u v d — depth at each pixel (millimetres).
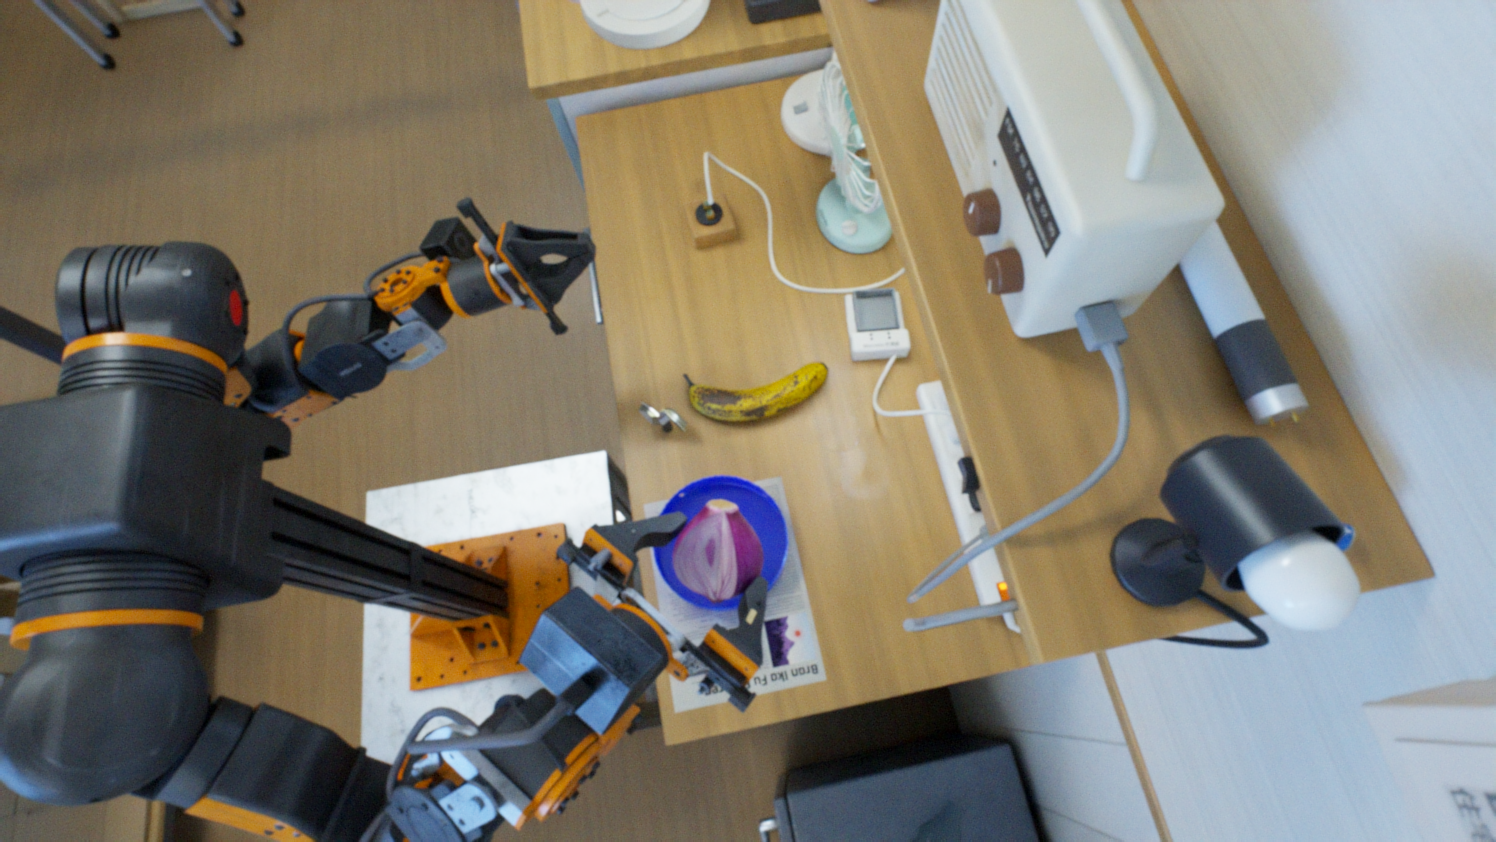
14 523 469
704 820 1498
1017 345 425
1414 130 337
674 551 587
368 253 2011
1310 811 505
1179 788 679
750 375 970
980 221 404
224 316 596
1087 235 329
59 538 472
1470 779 240
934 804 1104
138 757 461
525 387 1853
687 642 535
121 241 2055
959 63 421
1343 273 390
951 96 444
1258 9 410
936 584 498
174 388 552
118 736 458
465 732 439
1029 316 399
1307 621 268
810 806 1109
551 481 1270
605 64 1102
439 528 1248
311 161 2130
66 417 494
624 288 1023
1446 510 360
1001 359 422
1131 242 339
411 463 1792
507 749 436
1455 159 322
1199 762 635
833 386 960
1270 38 406
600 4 744
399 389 1864
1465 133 315
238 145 2160
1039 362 420
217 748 501
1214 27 445
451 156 2118
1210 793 628
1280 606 271
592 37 1122
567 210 2038
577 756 445
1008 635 844
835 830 1097
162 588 507
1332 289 399
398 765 555
